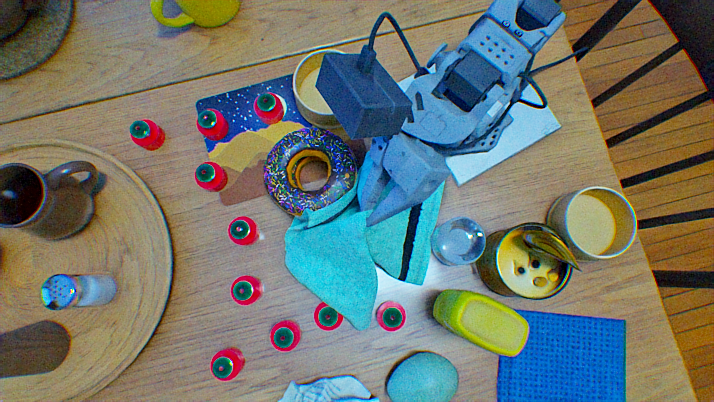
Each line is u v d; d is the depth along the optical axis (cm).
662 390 53.4
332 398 50.8
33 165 53.3
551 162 57.7
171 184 56.3
